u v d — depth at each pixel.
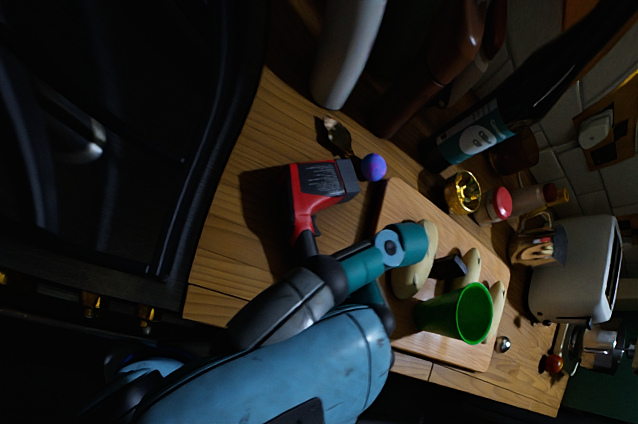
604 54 0.269
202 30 0.167
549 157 0.437
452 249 0.396
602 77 0.286
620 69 0.279
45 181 0.137
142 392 0.244
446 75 0.189
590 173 0.431
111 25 0.156
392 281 0.335
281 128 0.225
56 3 0.148
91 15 0.153
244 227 0.244
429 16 0.207
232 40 0.174
